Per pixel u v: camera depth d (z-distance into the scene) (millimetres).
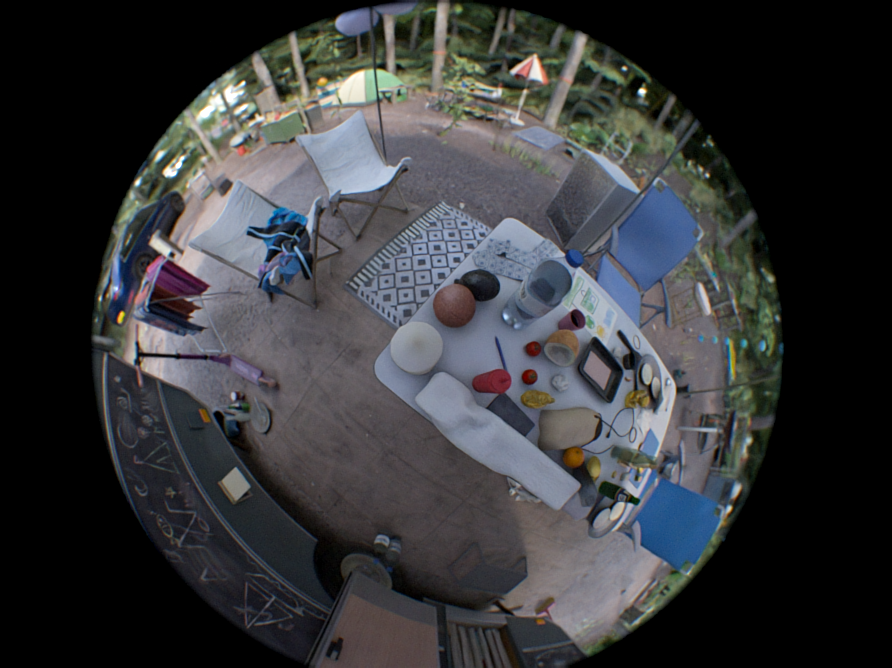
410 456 1130
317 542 661
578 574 832
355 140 985
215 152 1923
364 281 1362
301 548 554
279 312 1296
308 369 1214
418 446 1147
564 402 560
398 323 1307
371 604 397
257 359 1204
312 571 457
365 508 1026
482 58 2156
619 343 618
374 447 1129
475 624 456
